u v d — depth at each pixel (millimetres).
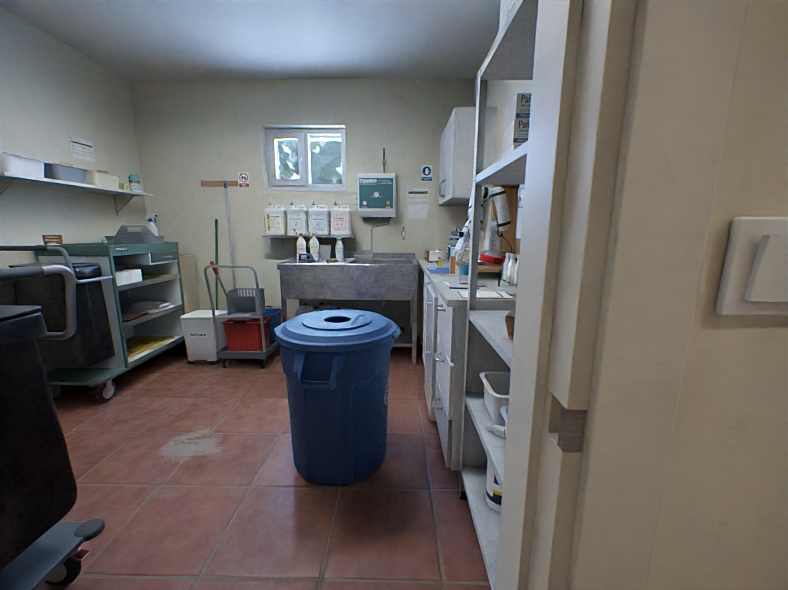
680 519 331
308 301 3530
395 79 3123
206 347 3001
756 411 309
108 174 2676
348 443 1526
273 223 3201
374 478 1644
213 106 3193
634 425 302
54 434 1024
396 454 1821
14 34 2213
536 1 804
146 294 3104
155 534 1340
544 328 342
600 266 287
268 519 1410
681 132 256
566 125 306
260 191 3331
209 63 2850
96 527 1145
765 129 265
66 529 1141
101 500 1508
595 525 322
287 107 3184
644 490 314
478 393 1443
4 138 2159
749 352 299
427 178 3279
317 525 1382
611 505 317
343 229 3200
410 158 3249
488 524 1224
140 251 2583
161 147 3270
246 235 3413
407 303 3515
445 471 1693
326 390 1473
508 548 469
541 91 371
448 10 2155
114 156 2999
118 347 2439
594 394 300
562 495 329
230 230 3299
